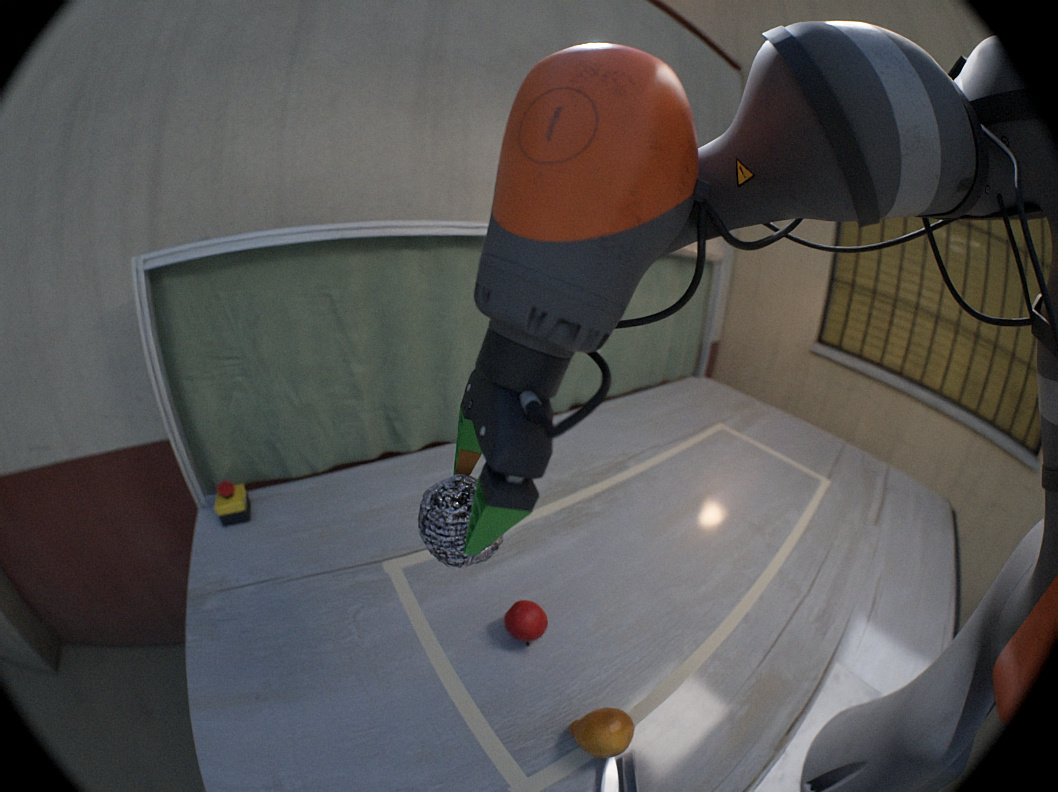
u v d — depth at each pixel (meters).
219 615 0.391
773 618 0.452
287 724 0.273
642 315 1.246
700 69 1.107
